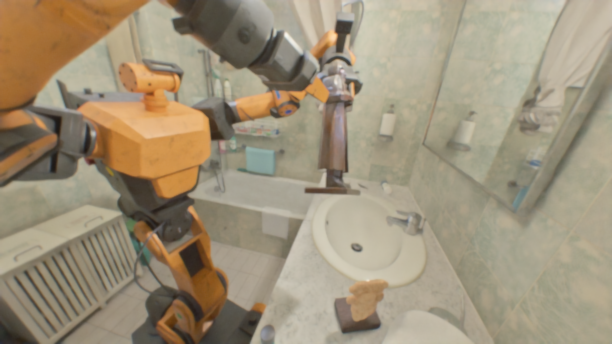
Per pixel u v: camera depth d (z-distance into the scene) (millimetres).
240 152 2226
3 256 897
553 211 374
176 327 898
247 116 740
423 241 766
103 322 1179
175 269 659
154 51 1312
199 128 581
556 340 336
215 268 856
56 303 1024
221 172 2085
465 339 359
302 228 801
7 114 176
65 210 1242
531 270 399
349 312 483
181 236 724
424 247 734
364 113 1154
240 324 1067
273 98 772
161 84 497
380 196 1112
